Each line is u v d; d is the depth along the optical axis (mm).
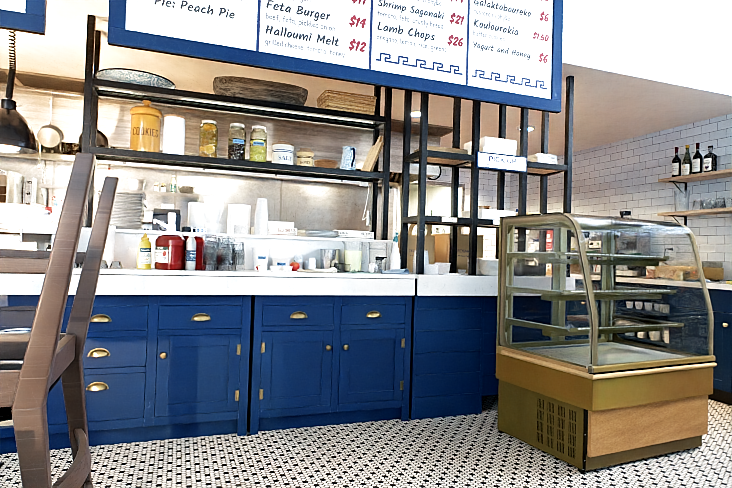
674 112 4524
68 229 845
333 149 5254
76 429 1156
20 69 3935
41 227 2539
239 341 2882
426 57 3018
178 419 2767
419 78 2988
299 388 3004
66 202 843
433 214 9721
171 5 2537
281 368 2969
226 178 6109
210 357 2835
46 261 839
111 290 2630
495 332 3473
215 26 2608
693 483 2438
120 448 2647
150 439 2764
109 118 4546
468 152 3644
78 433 1134
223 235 3178
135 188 5575
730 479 2497
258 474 2389
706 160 4529
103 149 2982
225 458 2561
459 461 2614
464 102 4422
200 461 2515
